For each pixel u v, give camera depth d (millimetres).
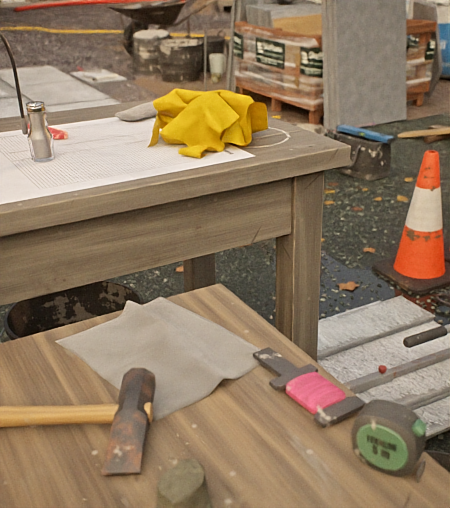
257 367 952
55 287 1194
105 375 944
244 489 748
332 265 2892
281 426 839
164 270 2885
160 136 1445
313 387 869
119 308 1758
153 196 1179
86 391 913
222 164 1261
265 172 1274
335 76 4715
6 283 1149
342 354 2080
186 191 1207
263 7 5485
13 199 1111
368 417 748
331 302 2602
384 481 756
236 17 5681
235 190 1303
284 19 5348
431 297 2615
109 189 1149
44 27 10451
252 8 5514
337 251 3018
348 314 2253
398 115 5010
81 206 1122
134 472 761
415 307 2286
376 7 4722
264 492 743
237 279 2794
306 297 1478
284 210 1378
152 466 783
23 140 1431
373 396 1891
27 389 922
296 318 1485
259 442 814
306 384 876
